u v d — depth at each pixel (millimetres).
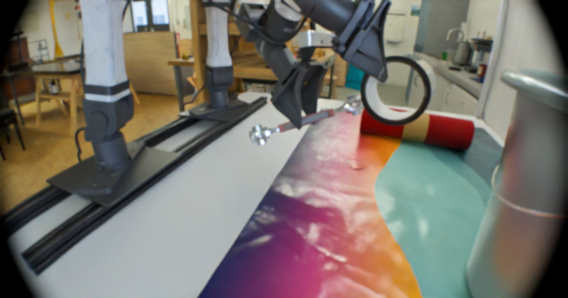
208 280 315
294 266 340
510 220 222
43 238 317
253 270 332
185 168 571
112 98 411
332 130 795
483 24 2522
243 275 325
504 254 227
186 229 399
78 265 319
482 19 2551
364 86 420
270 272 330
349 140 726
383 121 420
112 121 424
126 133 2907
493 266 242
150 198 468
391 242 379
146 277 314
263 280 319
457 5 3027
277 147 678
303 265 341
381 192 497
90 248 349
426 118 671
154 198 468
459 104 1504
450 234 391
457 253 354
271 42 492
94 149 452
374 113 425
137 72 4410
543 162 181
